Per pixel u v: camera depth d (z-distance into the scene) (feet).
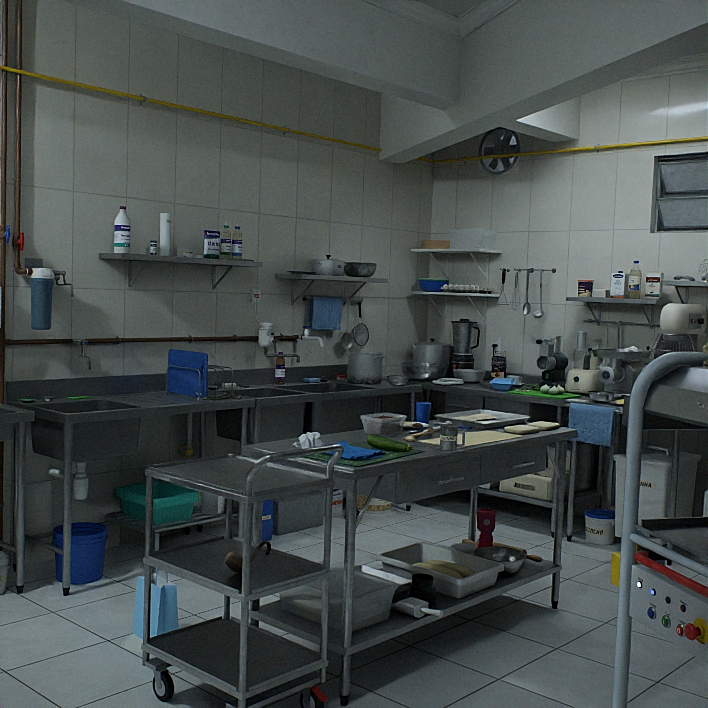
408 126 19.620
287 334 19.792
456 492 22.591
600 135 20.043
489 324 22.146
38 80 15.134
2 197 14.715
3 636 12.464
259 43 13.351
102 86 16.021
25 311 15.261
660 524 7.962
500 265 21.888
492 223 22.012
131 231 16.676
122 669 11.537
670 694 11.405
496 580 13.406
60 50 15.385
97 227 16.151
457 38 16.817
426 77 16.230
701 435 18.696
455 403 20.119
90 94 15.859
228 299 18.492
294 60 14.264
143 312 16.998
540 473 19.915
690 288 18.772
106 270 16.349
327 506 10.309
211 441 18.436
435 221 23.178
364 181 21.271
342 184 20.727
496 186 21.908
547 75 13.642
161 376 17.332
